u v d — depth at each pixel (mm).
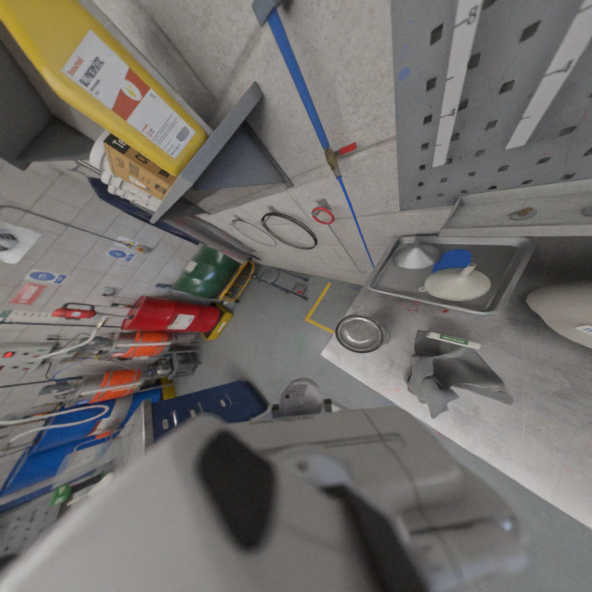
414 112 211
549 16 129
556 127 182
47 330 1618
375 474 79
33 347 1535
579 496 199
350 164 335
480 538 60
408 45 164
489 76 165
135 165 331
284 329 1714
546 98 151
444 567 54
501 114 187
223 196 694
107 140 289
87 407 1661
